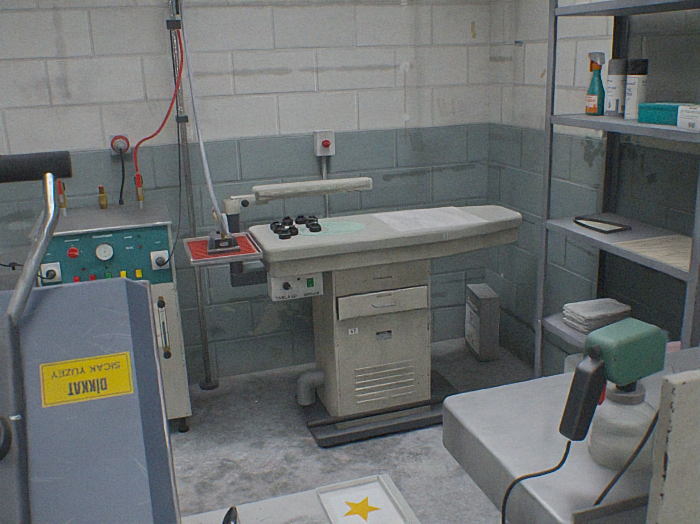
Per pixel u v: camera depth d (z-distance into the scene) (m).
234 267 2.982
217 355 3.469
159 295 2.771
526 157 3.299
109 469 0.758
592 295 2.937
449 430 1.299
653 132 2.023
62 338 0.802
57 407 0.771
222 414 3.134
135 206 3.018
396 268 2.748
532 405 1.287
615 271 2.768
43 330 0.801
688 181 2.338
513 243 3.513
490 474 1.153
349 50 3.279
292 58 3.204
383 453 2.777
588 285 2.951
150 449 0.785
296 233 2.704
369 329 2.781
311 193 2.988
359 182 3.047
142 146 3.100
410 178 3.547
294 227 2.707
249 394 3.317
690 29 2.246
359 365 2.809
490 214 2.953
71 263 2.632
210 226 3.292
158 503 0.766
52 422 0.764
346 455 2.772
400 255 2.706
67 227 2.660
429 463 2.696
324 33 3.221
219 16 3.056
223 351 3.473
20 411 0.741
